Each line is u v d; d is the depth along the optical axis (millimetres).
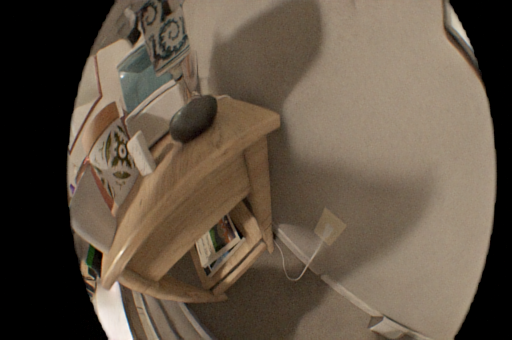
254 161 199
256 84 250
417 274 76
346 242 253
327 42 105
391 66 60
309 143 223
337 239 276
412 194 89
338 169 196
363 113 121
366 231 190
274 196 447
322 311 361
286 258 554
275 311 377
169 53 54
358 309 318
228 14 167
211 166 117
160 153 126
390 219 135
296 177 299
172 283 127
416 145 69
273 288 453
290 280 480
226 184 182
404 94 62
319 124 187
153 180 86
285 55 161
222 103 243
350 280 307
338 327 285
